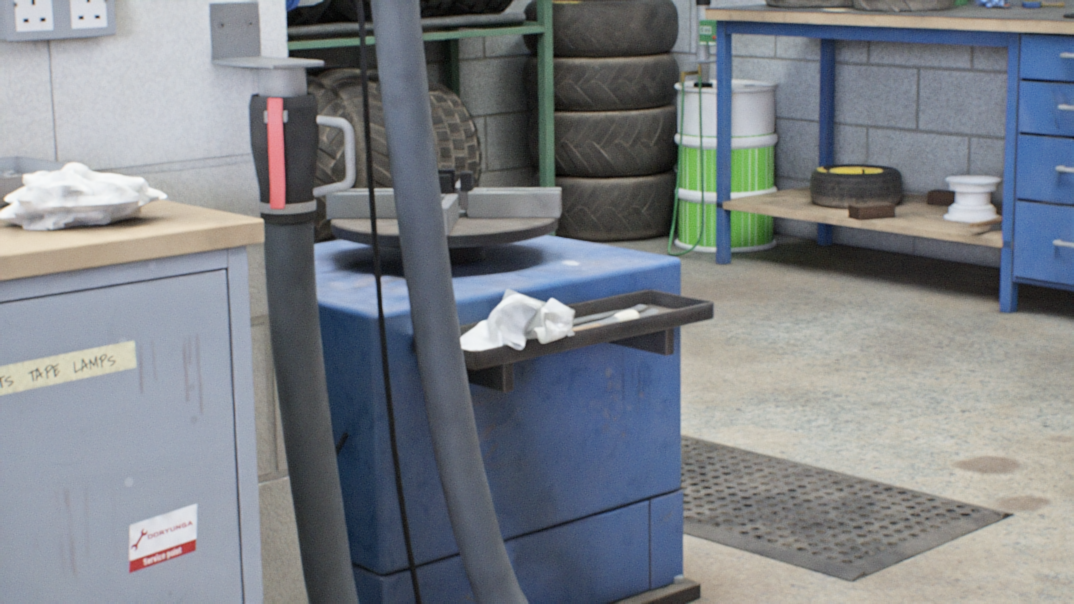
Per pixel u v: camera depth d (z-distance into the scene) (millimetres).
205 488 2019
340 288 3095
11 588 1885
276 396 2646
